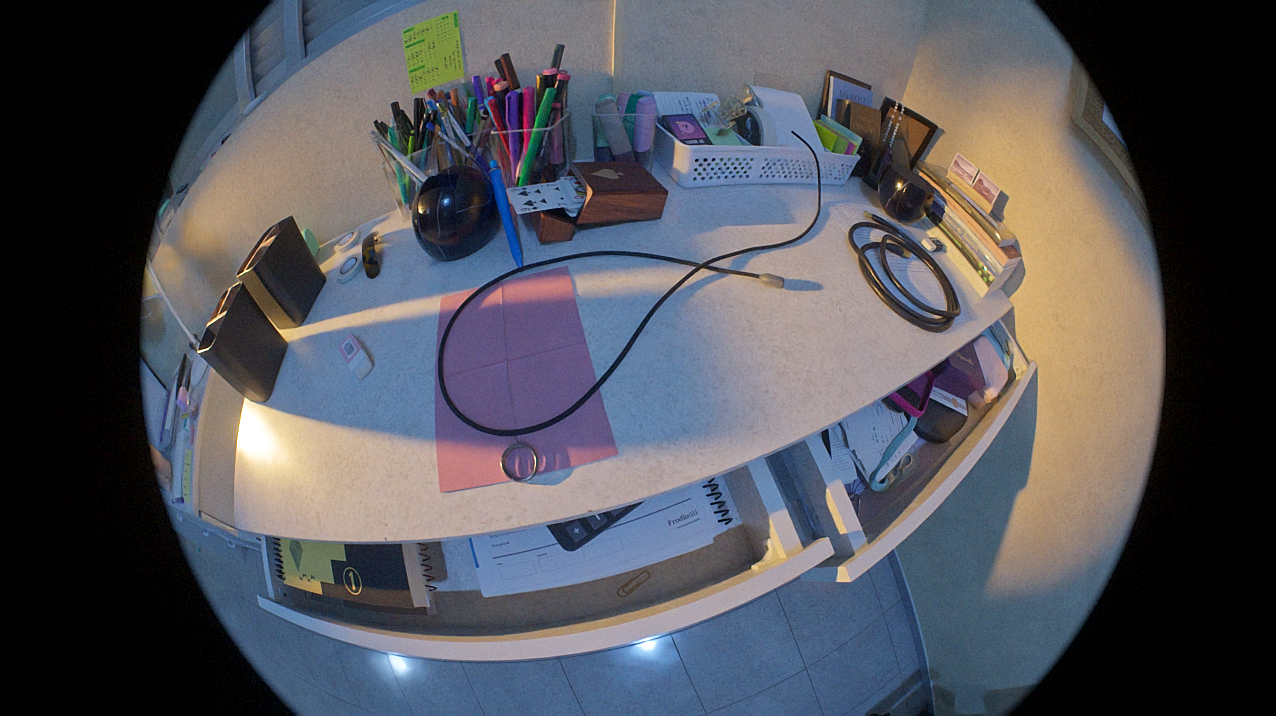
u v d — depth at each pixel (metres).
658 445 0.213
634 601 0.228
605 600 0.226
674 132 0.363
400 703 0.328
